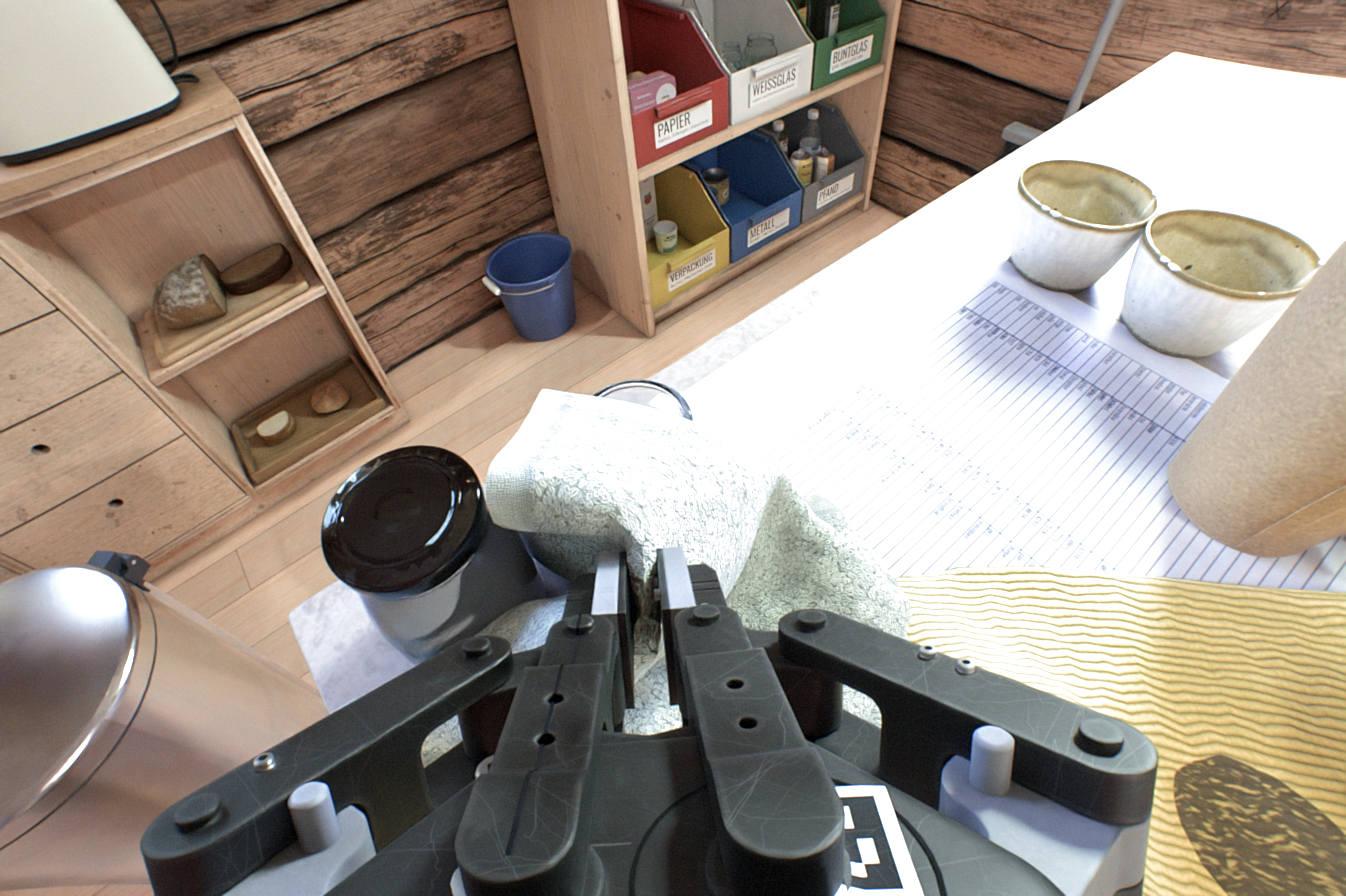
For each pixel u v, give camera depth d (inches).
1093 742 2.84
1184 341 13.16
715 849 2.55
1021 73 55.92
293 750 3.35
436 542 8.32
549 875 2.18
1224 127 19.78
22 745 21.59
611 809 2.88
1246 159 18.52
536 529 6.19
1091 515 11.61
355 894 2.45
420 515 8.63
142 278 47.08
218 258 49.95
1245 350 13.78
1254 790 8.53
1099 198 15.36
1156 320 13.28
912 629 10.27
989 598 10.70
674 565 5.75
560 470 6.29
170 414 46.19
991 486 12.23
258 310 46.59
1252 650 9.66
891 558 11.54
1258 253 13.27
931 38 61.05
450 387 66.26
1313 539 9.97
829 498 11.86
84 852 23.62
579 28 46.24
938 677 3.60
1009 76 56.97
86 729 21.90
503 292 62.69
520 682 3.60
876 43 62.07
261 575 54.32
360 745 3.38
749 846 2.20
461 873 2.24
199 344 45.10
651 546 5.93
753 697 3.29
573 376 65.50
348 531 8.57
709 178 77.22
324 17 44.94
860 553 9.85
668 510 6.73
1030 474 12.30
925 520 11.94
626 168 52.51
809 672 4.22
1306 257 12.41
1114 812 2.73
